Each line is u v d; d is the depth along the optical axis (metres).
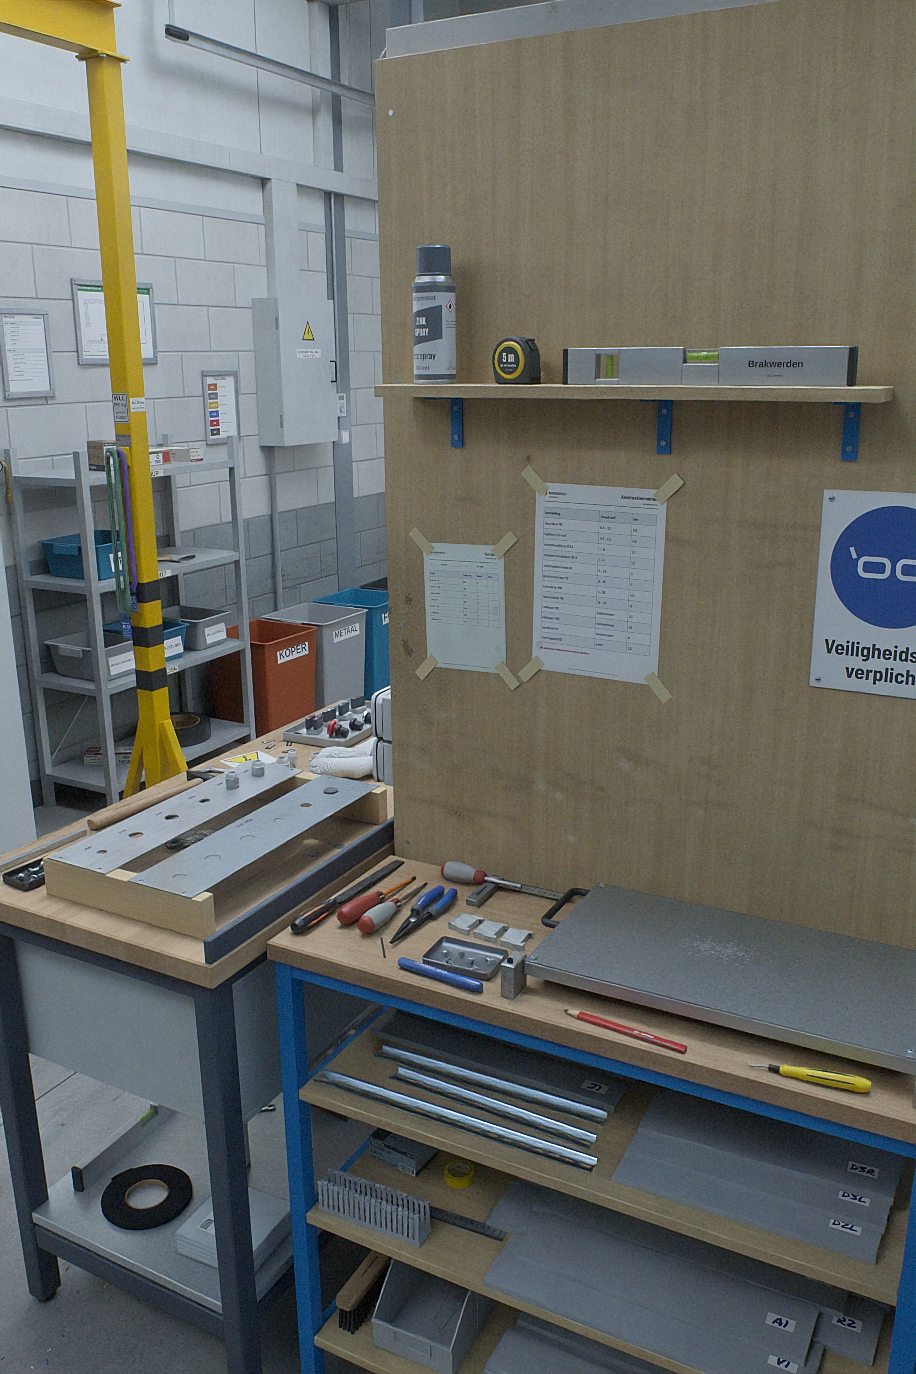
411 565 1.904
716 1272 1.718
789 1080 1.394
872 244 1.454
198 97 4.984
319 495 6.157
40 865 2.004
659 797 1.790
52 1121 2.728
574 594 1.774
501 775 1.920
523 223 1.668
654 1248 1.763
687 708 1.731
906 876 1.633
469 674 1.902
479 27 1.648
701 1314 1.636
